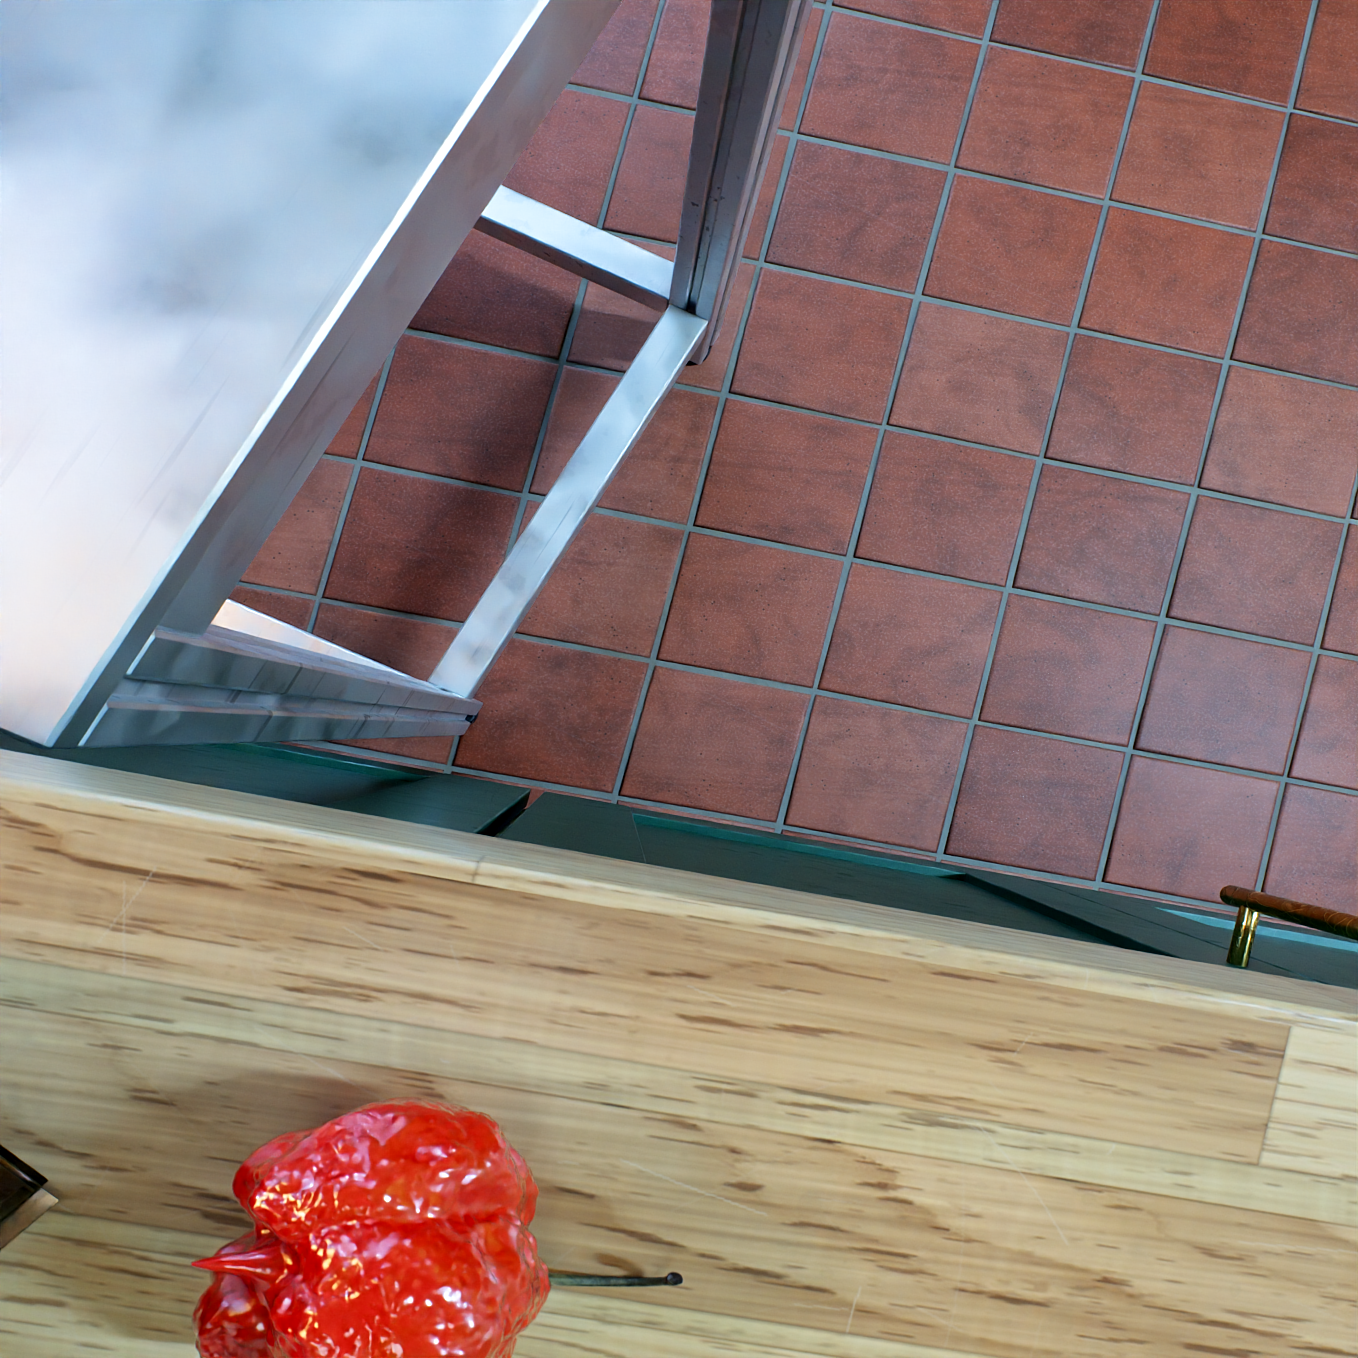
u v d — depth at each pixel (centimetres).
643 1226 17.7
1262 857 112.5
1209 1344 18.2
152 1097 17.3
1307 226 115.1
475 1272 14.0
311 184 28.0
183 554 27.8
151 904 17.4
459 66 28.4
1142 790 111.9
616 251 96.4
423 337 109.2
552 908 17.8
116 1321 17.2
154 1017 17.4
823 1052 18.0
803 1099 17.9
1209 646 112.8
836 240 112.0
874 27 113.0
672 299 95.6
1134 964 20.0
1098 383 113.1
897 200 112.6
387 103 28.2
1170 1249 18.2
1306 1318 18.3
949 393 112.1
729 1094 17.9
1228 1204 18.3
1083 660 112.1
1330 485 114.2
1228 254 114.5
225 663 35.1
